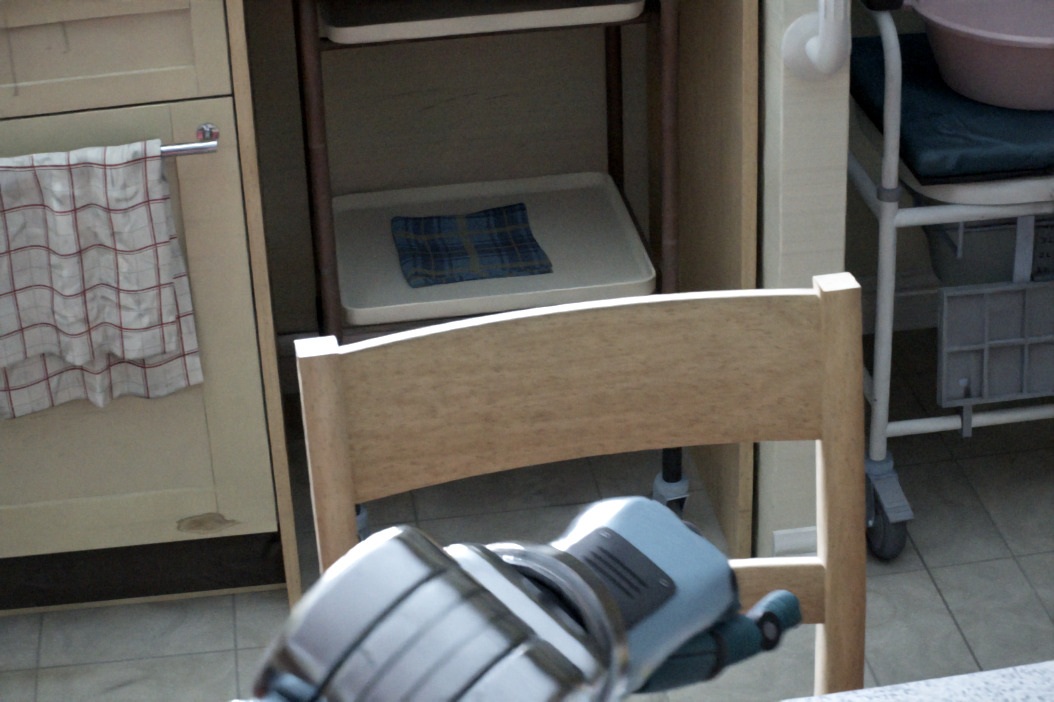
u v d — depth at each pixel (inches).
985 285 102.37
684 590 26.26
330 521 56.94
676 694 97.05
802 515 102.04
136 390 95.17
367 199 111.87
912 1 103.09
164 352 93.59
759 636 27.76
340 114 116.82
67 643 101.98
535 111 118.47
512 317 57.88
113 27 88.80
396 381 56.99
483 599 21.57
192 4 88.56
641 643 25.31
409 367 57.02
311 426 56.07
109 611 104.37
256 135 102.57
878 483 104.65
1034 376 104.33
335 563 57.31
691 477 113.87
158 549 103.51
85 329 92.08
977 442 115.85
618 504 27.11
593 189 112.92
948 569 105.04
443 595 21.28
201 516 100.11
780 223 94.62
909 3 102.94
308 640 20.95
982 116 101.13
